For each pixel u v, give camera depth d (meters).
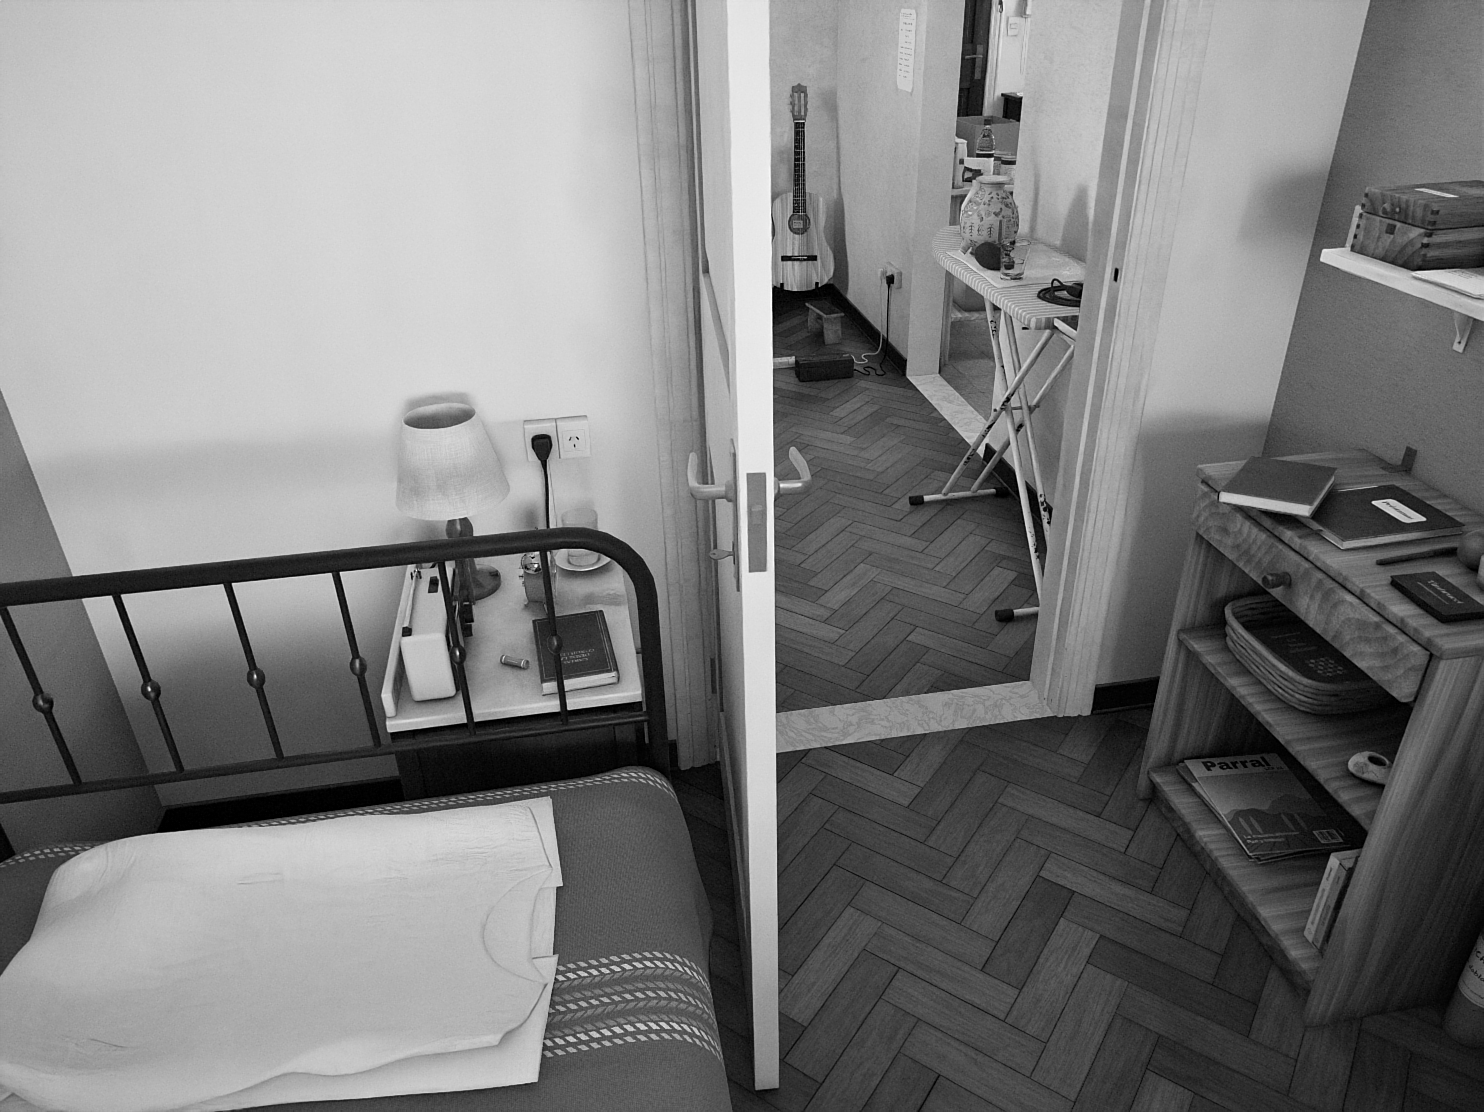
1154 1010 1.859
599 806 1.540
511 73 1.704
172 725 2.171
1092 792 2.348
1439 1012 1.843
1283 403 2.233
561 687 1.595
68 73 1.599
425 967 1.293
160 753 2.198
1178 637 2.106
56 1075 1.127
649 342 1.959
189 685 2.134
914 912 2.063
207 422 1.887
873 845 2.222
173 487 1.933
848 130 5.219
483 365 1.925
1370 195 1.652
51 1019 1.211
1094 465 2.260
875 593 3.109
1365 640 1.556
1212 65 1.895
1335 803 2.172
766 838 1.462
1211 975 1.921
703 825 2.286
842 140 5.343
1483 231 1.571
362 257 1.799
